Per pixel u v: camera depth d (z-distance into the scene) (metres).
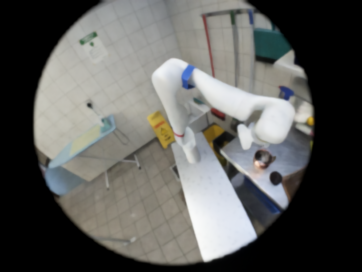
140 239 1.260
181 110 0.469
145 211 1.480
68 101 1.372
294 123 0.698
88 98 1.476
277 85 0.819
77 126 1.569
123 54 1.423
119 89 1.612
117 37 1.299
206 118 1.964
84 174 1.992
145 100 1.871
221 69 1.252
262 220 0.897
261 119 0.274
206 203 0.699
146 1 1.223
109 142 1.933
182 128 0.566
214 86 0.309
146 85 1.761
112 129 1.397
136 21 1.299
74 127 1.555
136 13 1.252
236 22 0.799
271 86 0.869
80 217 1.645
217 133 1.707
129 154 2.254
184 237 1.164
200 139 1.030
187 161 0.933
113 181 1.956
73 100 1.397
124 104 1.747
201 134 1.062
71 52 1.147
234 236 0.537
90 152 1.853
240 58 0.974
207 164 0.865
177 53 1.732
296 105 0.742
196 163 0.895
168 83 0.342
